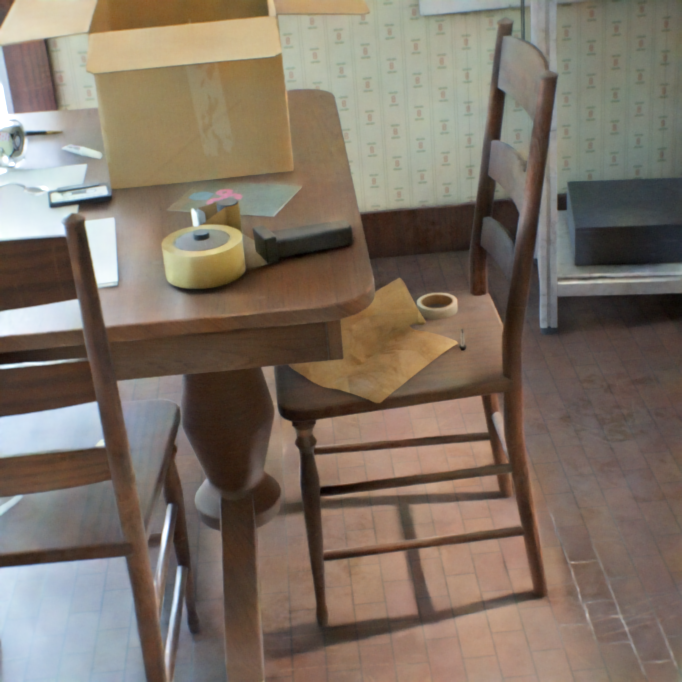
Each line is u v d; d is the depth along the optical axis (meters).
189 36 2.052
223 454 2.328
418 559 2.505
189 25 2.087
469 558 2.497
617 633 2.279
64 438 2.104
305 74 3.530
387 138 3.623
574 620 2.317
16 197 2.192
